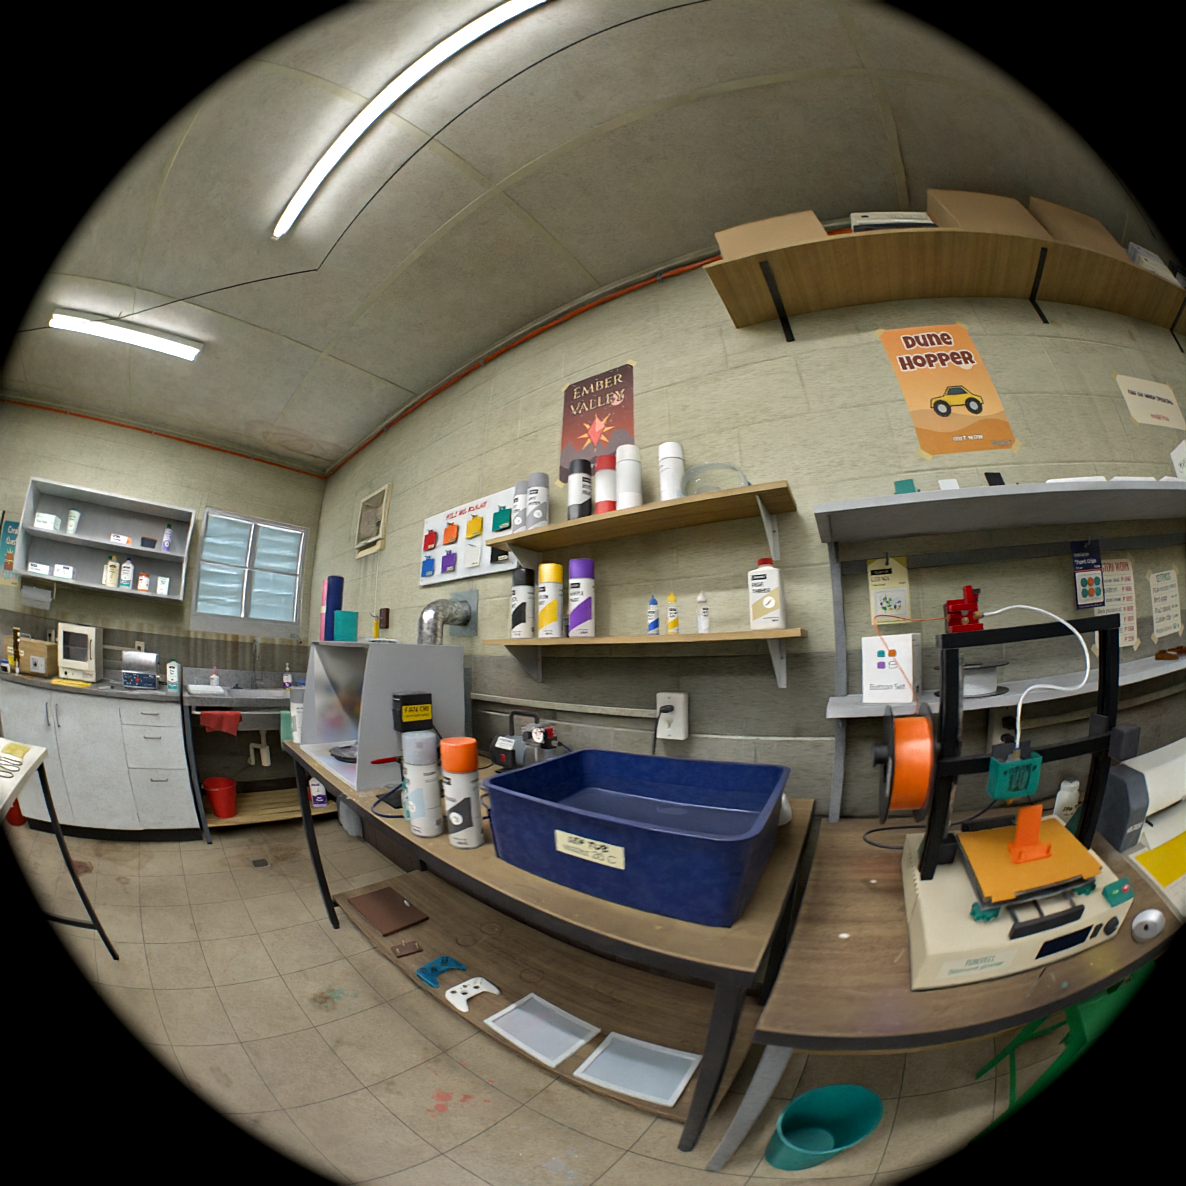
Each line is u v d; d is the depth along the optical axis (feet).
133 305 1.489
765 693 2.984
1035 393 1.868
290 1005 1.585
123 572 3.653
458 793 2.040
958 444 2.310
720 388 3.435
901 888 1.419
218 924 2.157
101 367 1.886
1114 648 0.817
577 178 2.592
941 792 1.232
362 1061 1.289
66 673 2.030
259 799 5.863
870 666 2.188
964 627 1.305
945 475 2.378
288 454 7.472
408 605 5.600
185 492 5.326
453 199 2.635
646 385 3.860
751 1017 2.110
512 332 5.072
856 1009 0.721
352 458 7.814
